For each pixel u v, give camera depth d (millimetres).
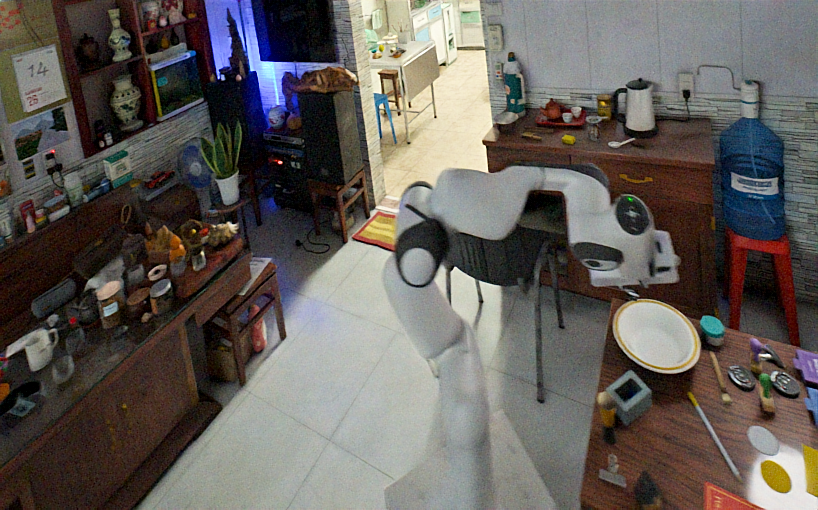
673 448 1135
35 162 2937
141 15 3560
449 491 1077
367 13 6062
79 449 1897
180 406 2266
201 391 2453
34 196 2925
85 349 2083
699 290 2239
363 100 3799
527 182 1004
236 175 3280
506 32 3029
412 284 912
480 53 7559
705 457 1107
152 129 3577
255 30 4198
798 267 2389
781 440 1114
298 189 3875
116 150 3348
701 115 2509
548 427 2036
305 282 3171
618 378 1318
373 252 3349
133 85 3562
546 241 2324
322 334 2727
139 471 2080
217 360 2535
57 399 1858
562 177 1037
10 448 1688
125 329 2122
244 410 2358
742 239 2193
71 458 1872
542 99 2971
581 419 2044
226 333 2508
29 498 1746
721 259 2572
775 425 1145
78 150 3143
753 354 1295
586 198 1003
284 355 2632
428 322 984
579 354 2333
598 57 2748
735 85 2406
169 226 3031
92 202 3011
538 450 1958
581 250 963
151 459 2124
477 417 944
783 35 2268
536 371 2156
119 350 2042
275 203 4085
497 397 2199
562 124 2680
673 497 1047
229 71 3865
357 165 3609
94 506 1934
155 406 2164
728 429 1154
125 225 3045
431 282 922
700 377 1282
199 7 3963
